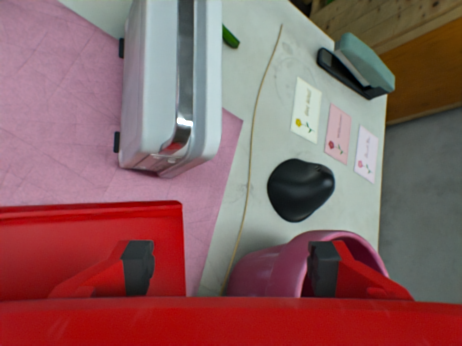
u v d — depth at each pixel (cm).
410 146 179.5
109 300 10.2
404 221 167.6
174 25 26.3
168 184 34.9
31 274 23.7
